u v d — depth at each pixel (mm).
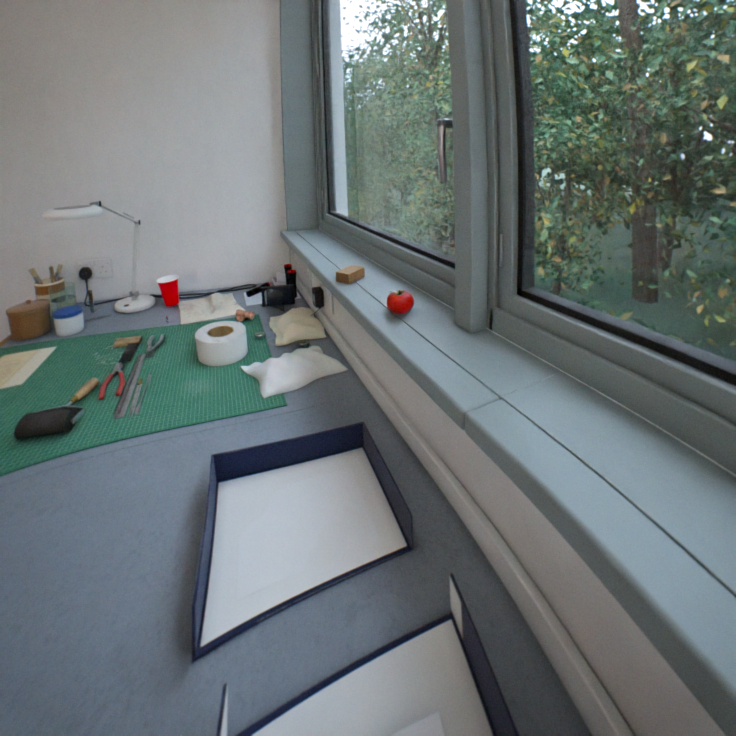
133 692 377
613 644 330
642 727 318
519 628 403
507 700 360
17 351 1048
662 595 241
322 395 874
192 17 1619
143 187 1569
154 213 1590
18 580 476
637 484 313
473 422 417
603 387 439
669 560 259
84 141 1470
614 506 295
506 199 627
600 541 269
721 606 239
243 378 944
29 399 823
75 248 1465
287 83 1709
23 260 1390
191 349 1097
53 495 582
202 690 372
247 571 458
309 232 1691
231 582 448
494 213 641
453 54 661
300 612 419
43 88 1401
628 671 321
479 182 644
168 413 784
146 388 878
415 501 559
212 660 389
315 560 469
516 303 609
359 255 1255
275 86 1777
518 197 618
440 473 577
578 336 490
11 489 599
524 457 352
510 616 412
